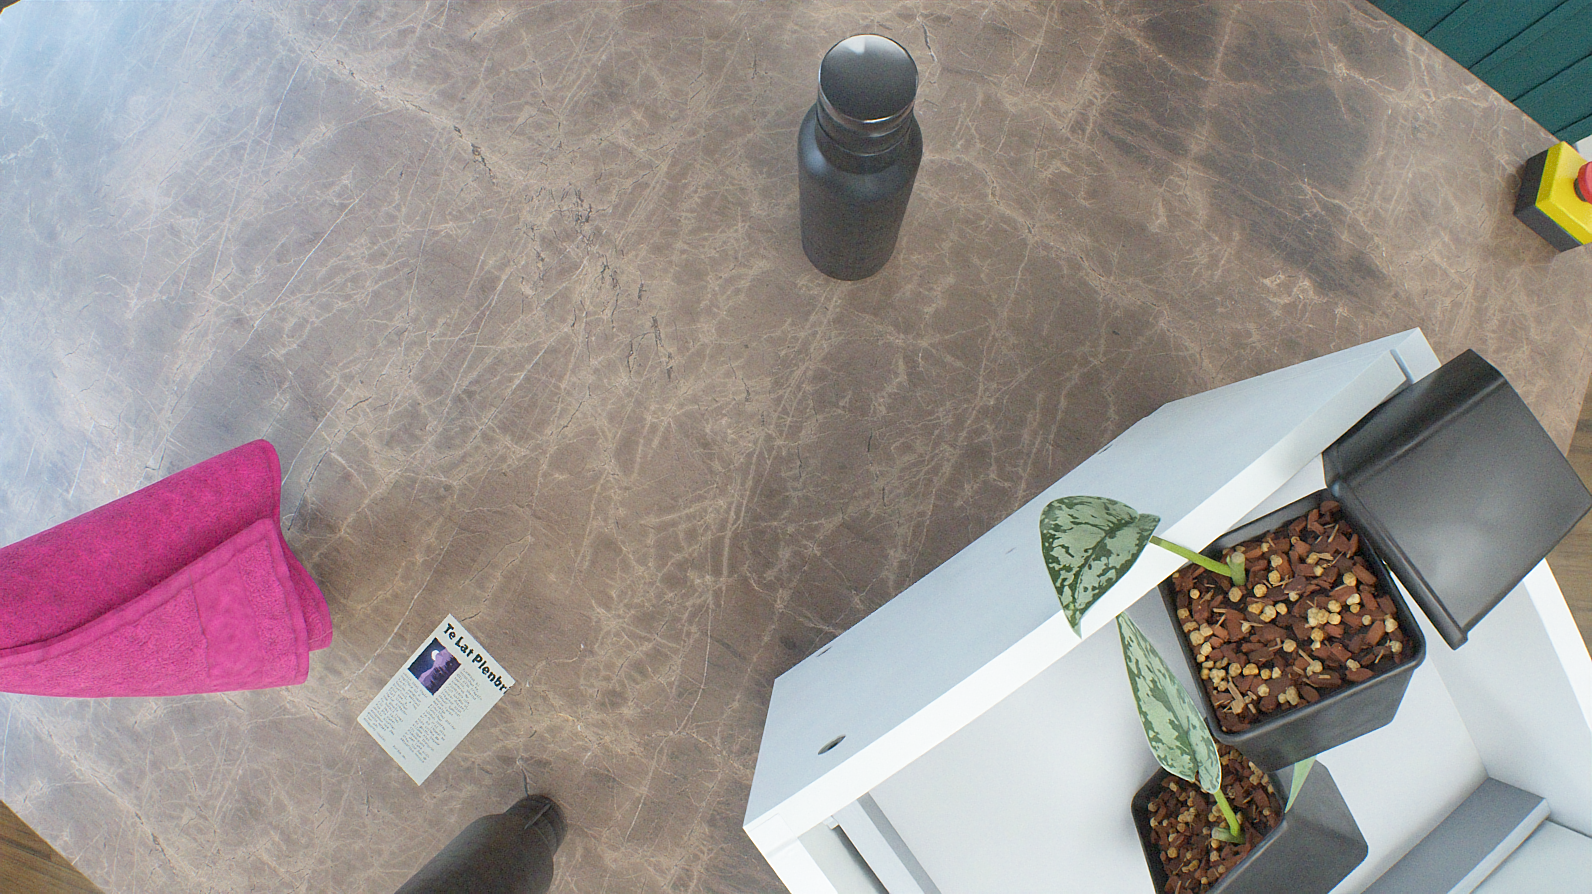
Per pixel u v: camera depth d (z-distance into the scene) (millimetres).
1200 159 694
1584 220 629
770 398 691
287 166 713
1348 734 346
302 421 700
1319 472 478
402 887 466
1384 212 688
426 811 680
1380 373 358
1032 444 685
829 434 689
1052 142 697
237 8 724
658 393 694
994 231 694
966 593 517
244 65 720
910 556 682
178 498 480
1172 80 698
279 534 572
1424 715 468
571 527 690
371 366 701
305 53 719
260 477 545
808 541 685
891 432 688
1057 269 691
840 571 683
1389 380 358
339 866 679
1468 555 297
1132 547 309
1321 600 332
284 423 700
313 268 707
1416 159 689
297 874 680
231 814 684
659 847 675
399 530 693
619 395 694
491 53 713
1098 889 468
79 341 710
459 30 715
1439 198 687
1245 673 332
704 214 700
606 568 687
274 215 711
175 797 686
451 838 679
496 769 681
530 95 710
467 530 692
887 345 691
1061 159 696
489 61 713
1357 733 348
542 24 713
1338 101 694
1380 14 697
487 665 685
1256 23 699
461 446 695
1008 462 684
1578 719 352
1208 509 357
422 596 690
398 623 689
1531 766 412
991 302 691
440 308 702
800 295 695
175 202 715
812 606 682
